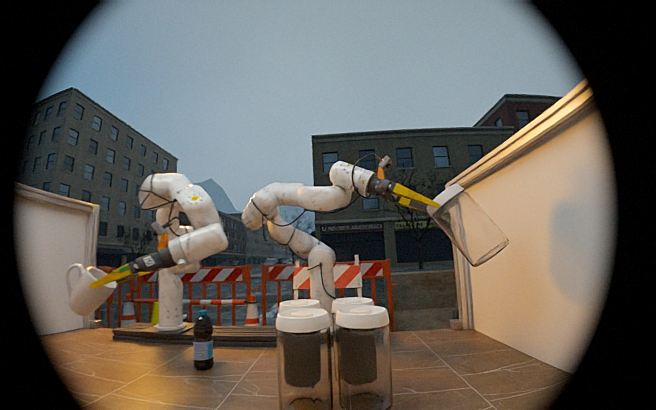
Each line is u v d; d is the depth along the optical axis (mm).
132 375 642
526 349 665
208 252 650
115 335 971
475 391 514
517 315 716
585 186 469
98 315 3053
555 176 559
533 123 572
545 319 597
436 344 853
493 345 777
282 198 928
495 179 817
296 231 1044
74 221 1122
